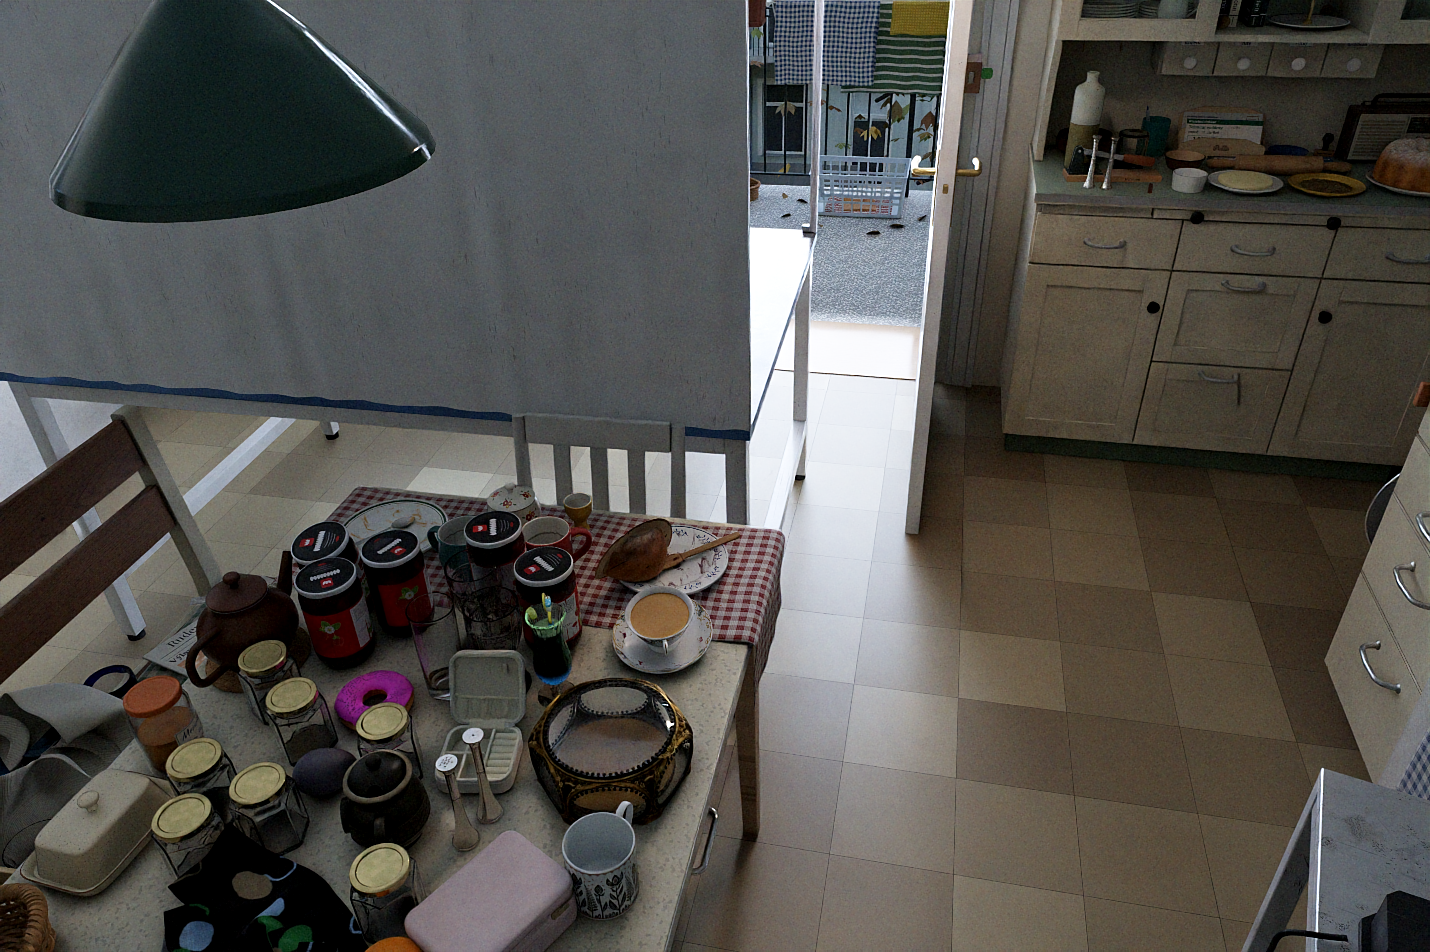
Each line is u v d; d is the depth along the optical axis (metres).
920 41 4.960
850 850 2.129
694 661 1.484
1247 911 1.988
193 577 2.206
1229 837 2.129
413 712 1.446
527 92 1.694
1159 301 2.983
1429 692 1.767
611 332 1.914
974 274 3.544
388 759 1.214
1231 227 2.830
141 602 2.874
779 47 4.984
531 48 1.655
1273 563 2.872
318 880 1.212
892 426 3.557
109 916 1.190
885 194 5.632
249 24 0.841
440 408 2.100
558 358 1.961
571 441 1.997
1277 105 3.058
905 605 2.769
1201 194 2.817
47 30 1.806
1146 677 2.519
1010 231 3.457
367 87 0.911
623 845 1.203
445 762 1.196
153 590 2.917
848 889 2.053
